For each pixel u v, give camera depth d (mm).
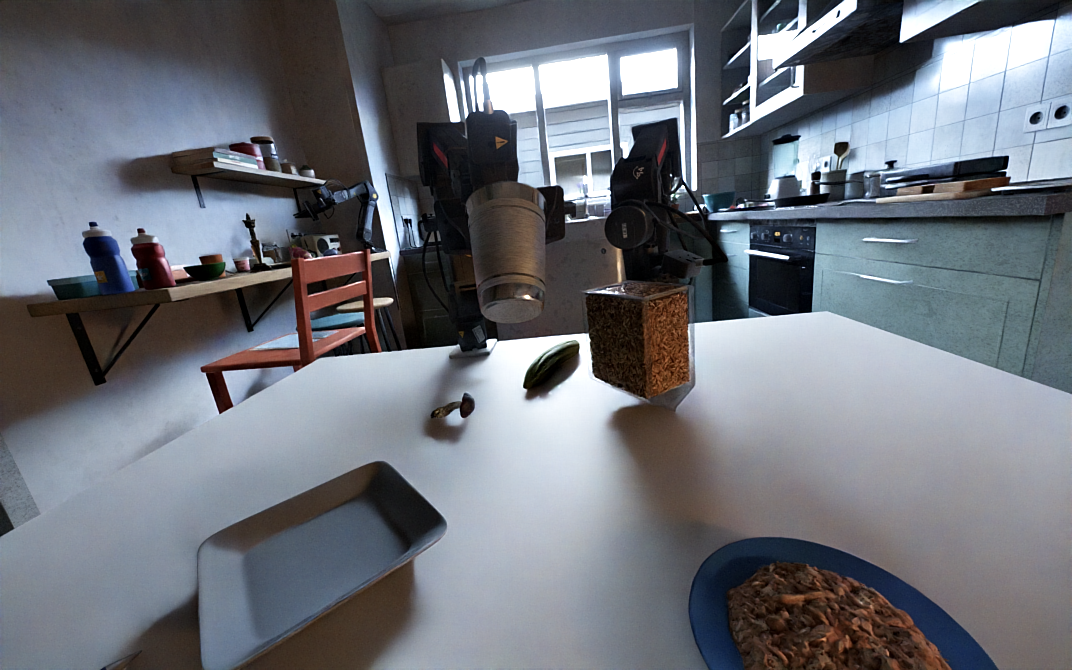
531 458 439
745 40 2946
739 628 226
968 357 1043
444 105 2929
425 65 2870
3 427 1141
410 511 353
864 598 230
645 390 497
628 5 2967
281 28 2435
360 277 2800
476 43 3102
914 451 376
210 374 1290
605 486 379
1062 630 218
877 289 1331
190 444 576
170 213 1685
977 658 199
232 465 502
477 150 433
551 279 1959
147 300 1175
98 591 326
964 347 1052
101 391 1382
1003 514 295
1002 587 244
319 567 314
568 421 510
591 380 631
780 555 272
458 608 273
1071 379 897
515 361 764
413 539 330
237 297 1983
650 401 538
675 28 3020
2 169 1189
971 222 1003
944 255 1083
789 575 252
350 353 2291
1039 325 878
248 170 1868
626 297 474
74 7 1410
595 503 358
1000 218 935
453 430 523
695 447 423
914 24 1380
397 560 310
